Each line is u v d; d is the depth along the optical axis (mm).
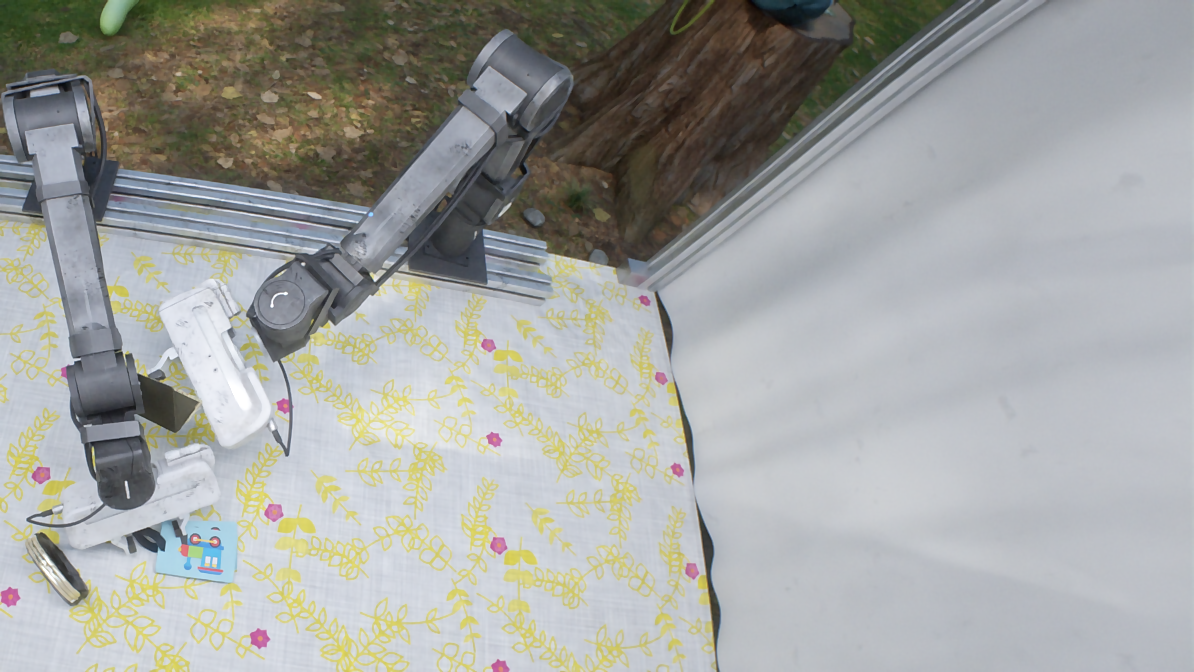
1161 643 321
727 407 751
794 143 617
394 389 816
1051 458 378
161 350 821
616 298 908
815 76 1465
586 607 706
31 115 491
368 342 844
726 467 729
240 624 681
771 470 651
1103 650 339
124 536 693
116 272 870
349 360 830
